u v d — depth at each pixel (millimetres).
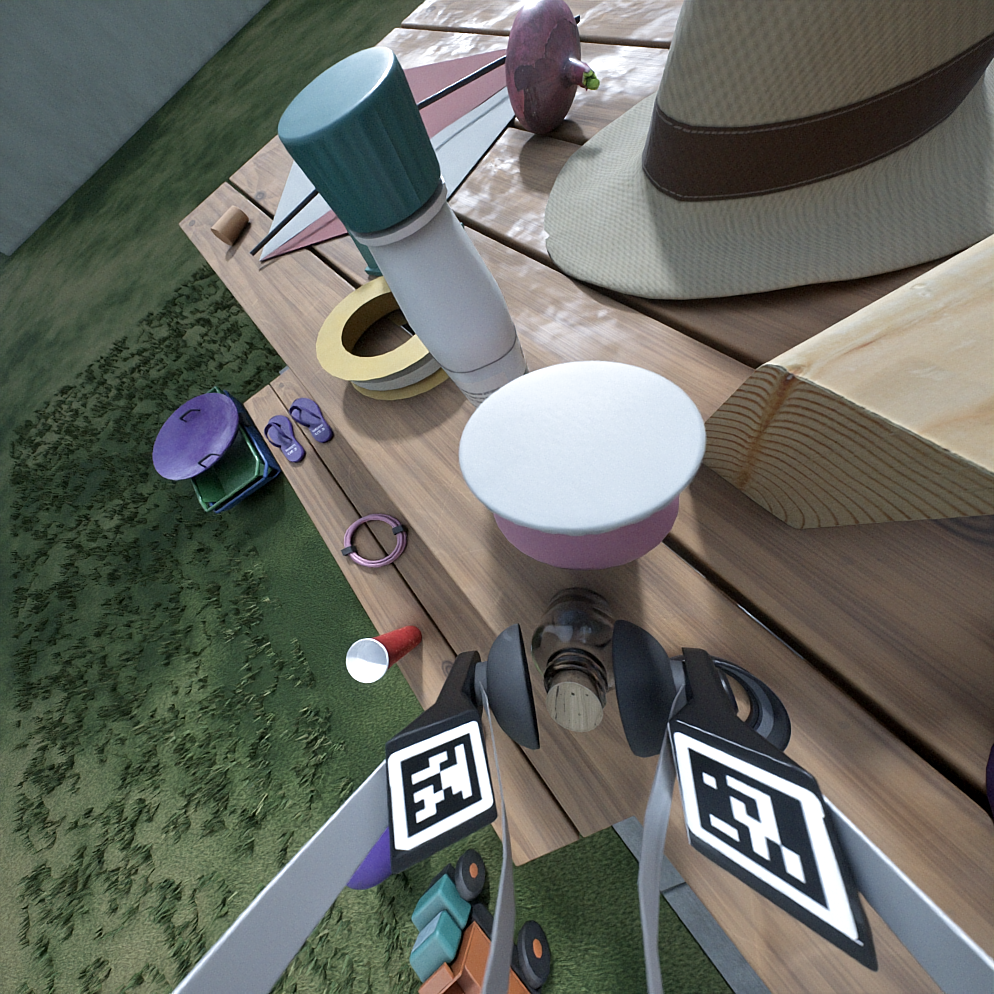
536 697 426
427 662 485
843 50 121
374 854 658
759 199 172
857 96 132
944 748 116
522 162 278
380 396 252
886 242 159
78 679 1372
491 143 296
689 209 187
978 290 78
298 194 389
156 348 2020
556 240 239
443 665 477
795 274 164
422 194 70
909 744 139
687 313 192
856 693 137
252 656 1127
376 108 55
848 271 159
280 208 395
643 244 202
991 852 106
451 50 372
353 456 649
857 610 133
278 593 1167
